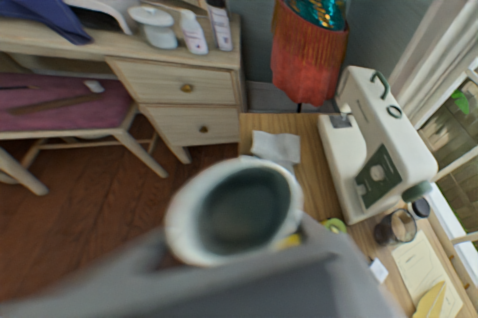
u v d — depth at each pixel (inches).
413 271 18.38
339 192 19.15
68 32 18.57
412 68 26.22
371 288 2.56
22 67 29.11
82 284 2.52
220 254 5.13
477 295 22.75
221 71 26.24
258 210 8.36
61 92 24.60
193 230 5.02
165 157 38.63
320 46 25.68
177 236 3.63
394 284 16.94
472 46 21.58
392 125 14.82
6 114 21.03
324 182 20.65
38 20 18.02
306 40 25.29
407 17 27.27
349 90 18.72
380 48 33.52
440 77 24.70
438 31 22.21
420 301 16.29
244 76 43.56
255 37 40.44
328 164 21.87
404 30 27.96
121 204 31.56
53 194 29.15
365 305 2.30
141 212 31.94
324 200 19.30
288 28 25.61
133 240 29.54
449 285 18.99
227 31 25.28
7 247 24.59
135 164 35.82
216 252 5.21
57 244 26.35
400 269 17.98
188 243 3.86
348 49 44.90
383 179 14.28
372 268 16.29
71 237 27.24
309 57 26.26
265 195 8.74
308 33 24.36
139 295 1.99
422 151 14.23
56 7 17.45
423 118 29.17
